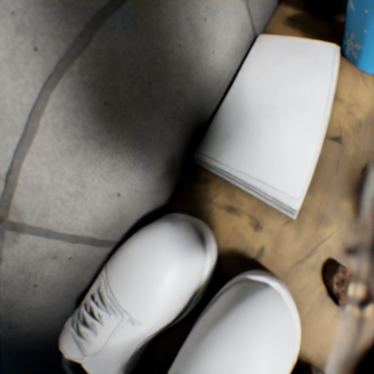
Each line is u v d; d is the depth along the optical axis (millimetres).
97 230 166
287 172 150
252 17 219
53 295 138
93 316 121
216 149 199
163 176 218
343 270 103
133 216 203
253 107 190
